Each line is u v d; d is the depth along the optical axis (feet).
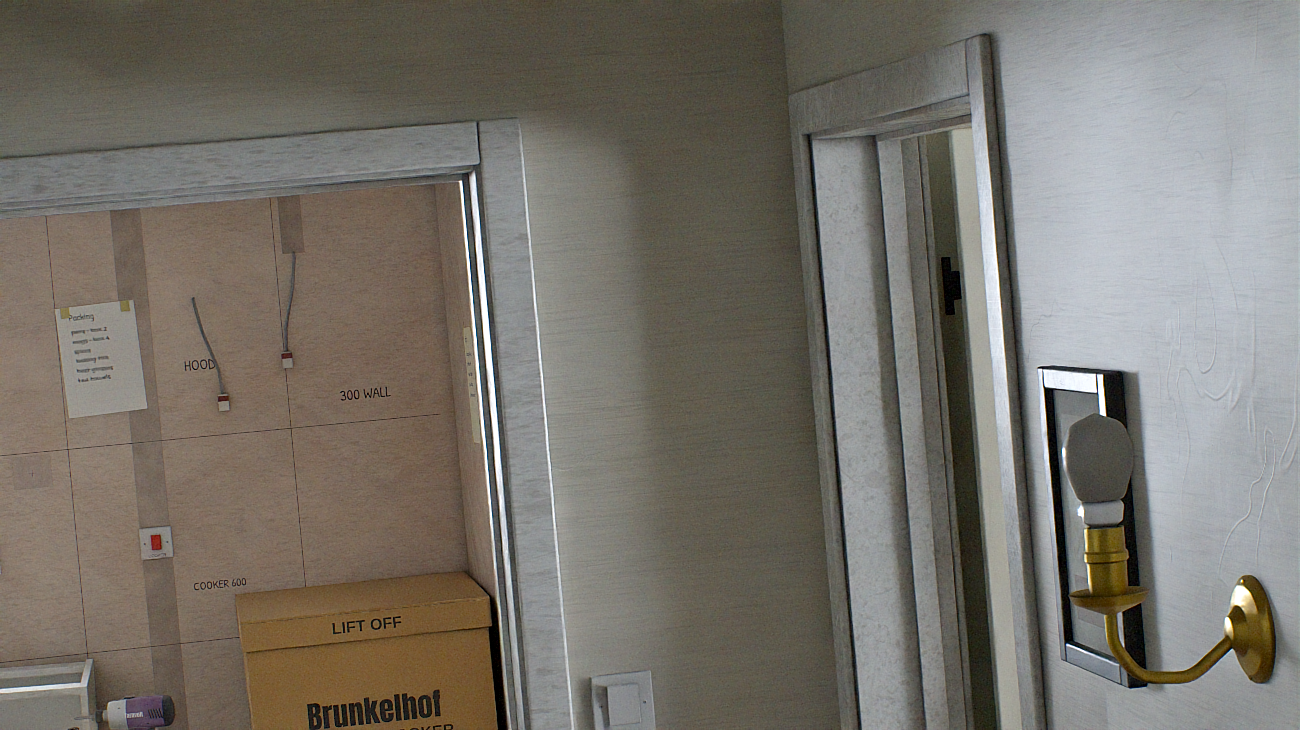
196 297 26.344
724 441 13.610
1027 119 9.892
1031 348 10.095
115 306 26.224
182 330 26.332
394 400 26.646
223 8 13.200
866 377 13.304
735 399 13.613
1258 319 7.941
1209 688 8.608
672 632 13.594
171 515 26.358
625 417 13.534
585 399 13.503
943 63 10.708
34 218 26.103
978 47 10.233
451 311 26.140
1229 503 8.297
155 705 19.315
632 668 13.569
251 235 26.406
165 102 13.171
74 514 26.219
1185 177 8.408
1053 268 9.756
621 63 13.489
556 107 13.448
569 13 13.446
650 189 13.525
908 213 13.315
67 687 24.412
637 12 13.495
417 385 26.675
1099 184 9.191
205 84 13.196
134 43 13.143
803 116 13.131
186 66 13.181
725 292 13.593
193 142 13.195
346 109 13.298
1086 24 9.172
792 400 13.655
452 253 25.535
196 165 13.154
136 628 26.335
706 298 13.579
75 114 13.110
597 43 13.470
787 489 13.662
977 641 13.824
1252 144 7.866
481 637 24.514
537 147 13.439
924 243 13.331
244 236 26.397
